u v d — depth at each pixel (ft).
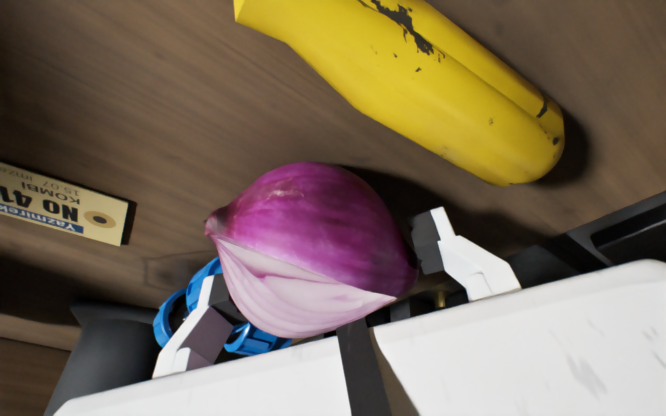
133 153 0.500
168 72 0.398
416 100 0.298
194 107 0.435
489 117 0.312
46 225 0.640
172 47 0.374
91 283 0.848
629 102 0.406
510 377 0.266
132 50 0.378
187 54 0.380
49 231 0.671
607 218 1.170
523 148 0.335
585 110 0.417
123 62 0.390
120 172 0.532
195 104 0.431
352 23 0.265
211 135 0.469
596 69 0.376
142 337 0.914
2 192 0.568
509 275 0.347
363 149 0.479
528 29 0.346
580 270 6.515
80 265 0.776
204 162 0.509
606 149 0.462
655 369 0.239
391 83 0.286
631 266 0.291
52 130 0.471
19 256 0.754
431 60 0.279
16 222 0.651
